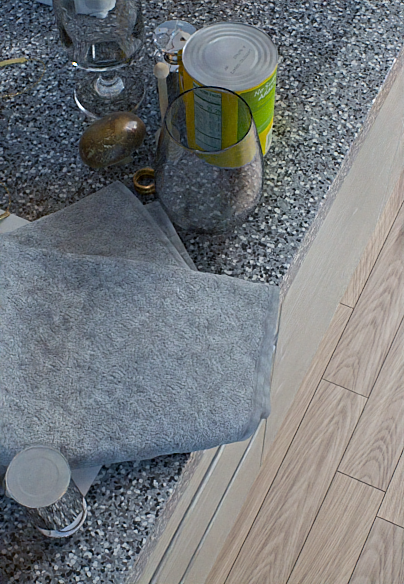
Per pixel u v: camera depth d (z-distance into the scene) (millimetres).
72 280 679
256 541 1451
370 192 1266
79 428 623
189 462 647
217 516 1095
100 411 630
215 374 649
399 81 1083
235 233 735
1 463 617
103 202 732
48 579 597
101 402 632
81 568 600
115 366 643
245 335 675
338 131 788
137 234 713
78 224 720
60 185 762
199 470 830
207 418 631
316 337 1356
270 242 730
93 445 619
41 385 634
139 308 666
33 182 765
